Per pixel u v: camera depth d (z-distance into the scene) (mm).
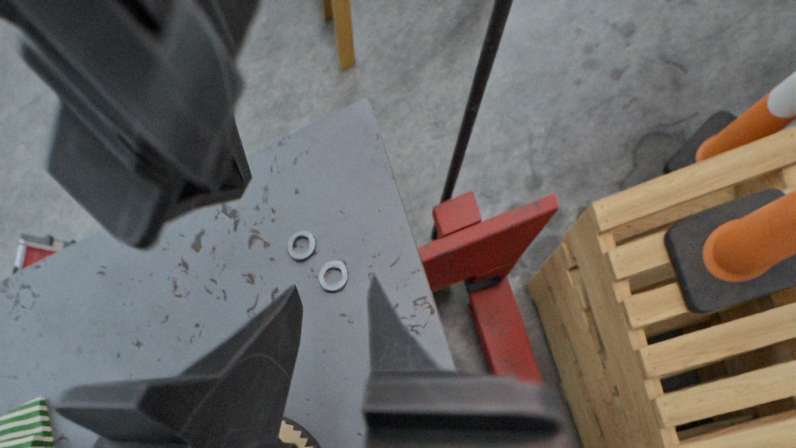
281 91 1307
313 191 255
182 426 67
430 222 1214
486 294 1113
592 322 920
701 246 734
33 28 51
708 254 726
